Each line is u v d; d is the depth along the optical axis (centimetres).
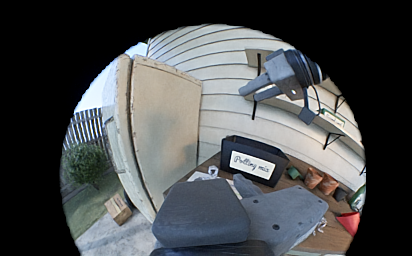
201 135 82.0
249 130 62.6
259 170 35.9
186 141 66.8
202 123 75.2
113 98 14.8
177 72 29.5
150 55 40.7
